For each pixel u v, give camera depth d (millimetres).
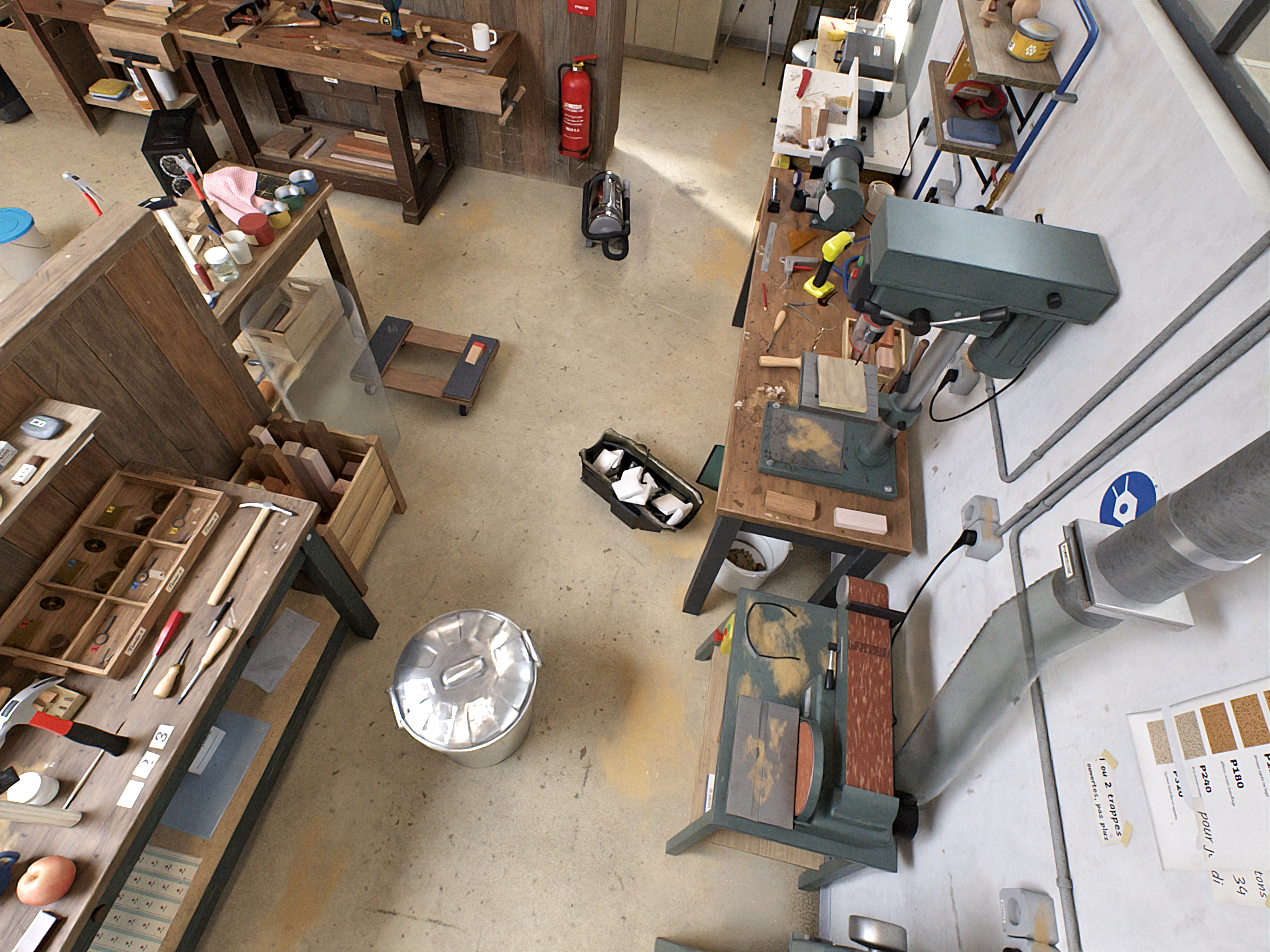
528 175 4055
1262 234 944
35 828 1254
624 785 2145
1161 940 855
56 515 1579
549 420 2990
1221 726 836
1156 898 876
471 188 3970
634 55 5067
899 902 1541
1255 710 797
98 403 1625
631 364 3224
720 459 2927
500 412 2998
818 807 1393
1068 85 1533
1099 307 1240
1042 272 1227
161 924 1703
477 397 3040
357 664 2310
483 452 2865
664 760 2196
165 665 1441
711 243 3818
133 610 1498
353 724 2196
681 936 1924
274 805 2046
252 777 1910
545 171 4006
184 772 1461
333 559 1919
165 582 1498
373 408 2963
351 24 3242
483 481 2779
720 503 1791
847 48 3358
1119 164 1327
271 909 1896
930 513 1849
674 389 3149
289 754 2131
